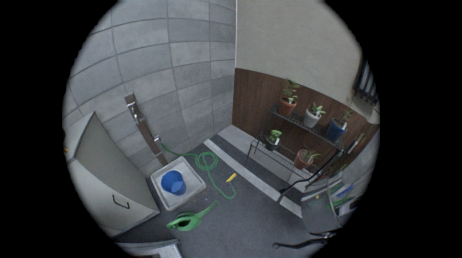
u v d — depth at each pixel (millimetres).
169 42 605
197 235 579
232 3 694
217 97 1251
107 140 494
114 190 311
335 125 523
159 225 597
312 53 561
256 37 837
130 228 447
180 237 546
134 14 316
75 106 278
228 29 866
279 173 1036
